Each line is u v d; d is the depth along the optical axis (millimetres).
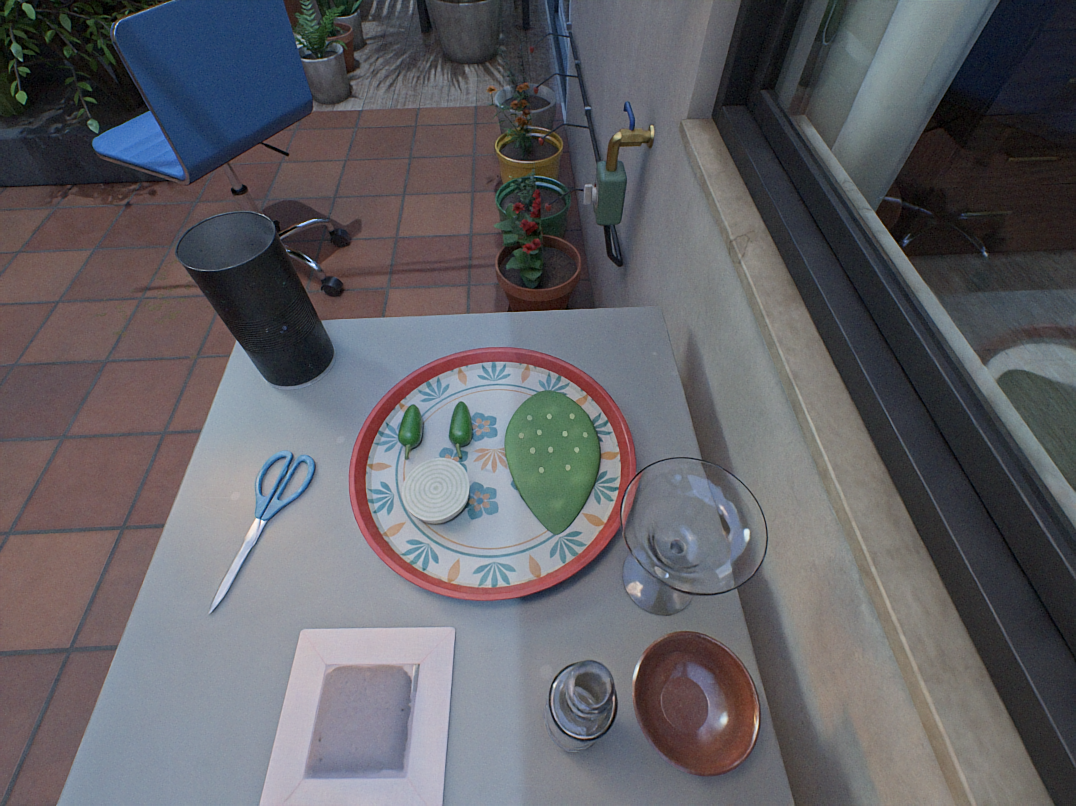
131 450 1515
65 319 1831
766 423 557
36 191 2296
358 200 2231
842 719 442
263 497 586
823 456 436
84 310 1856
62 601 1267
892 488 416
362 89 2836
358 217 2161
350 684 473
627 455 597
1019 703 316
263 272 547
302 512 581
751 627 620
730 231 611
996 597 337
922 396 423
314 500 589
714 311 693
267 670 488
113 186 2313
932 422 415
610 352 714
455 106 2713
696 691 464
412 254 2018
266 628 510
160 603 525
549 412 637
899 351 447
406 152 2454
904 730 367
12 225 2153
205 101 1266
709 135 737
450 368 684
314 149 2478
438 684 478
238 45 1272
